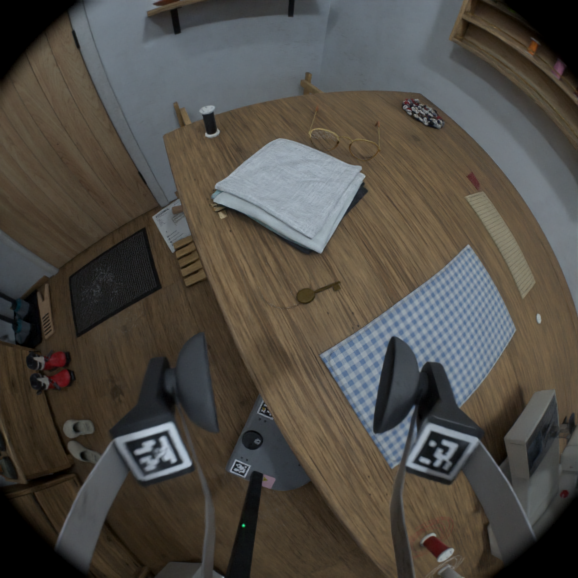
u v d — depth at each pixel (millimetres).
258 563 585
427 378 77
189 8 332
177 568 443
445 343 258
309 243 272
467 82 341
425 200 333
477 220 332
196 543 606
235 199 285
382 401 96
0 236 509
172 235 1121
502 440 209
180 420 845
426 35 323
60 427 720
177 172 325
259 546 636
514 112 276
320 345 254
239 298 266
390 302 273
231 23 463
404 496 192
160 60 488
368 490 198
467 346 258
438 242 308
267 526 690
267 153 321
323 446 217
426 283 282
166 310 998
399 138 386
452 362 250
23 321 775
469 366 249
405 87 538
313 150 330
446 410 53
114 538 469
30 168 460
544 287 302
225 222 297
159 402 55
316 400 234
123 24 261
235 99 824
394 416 67
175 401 72
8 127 233
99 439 751
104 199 899
